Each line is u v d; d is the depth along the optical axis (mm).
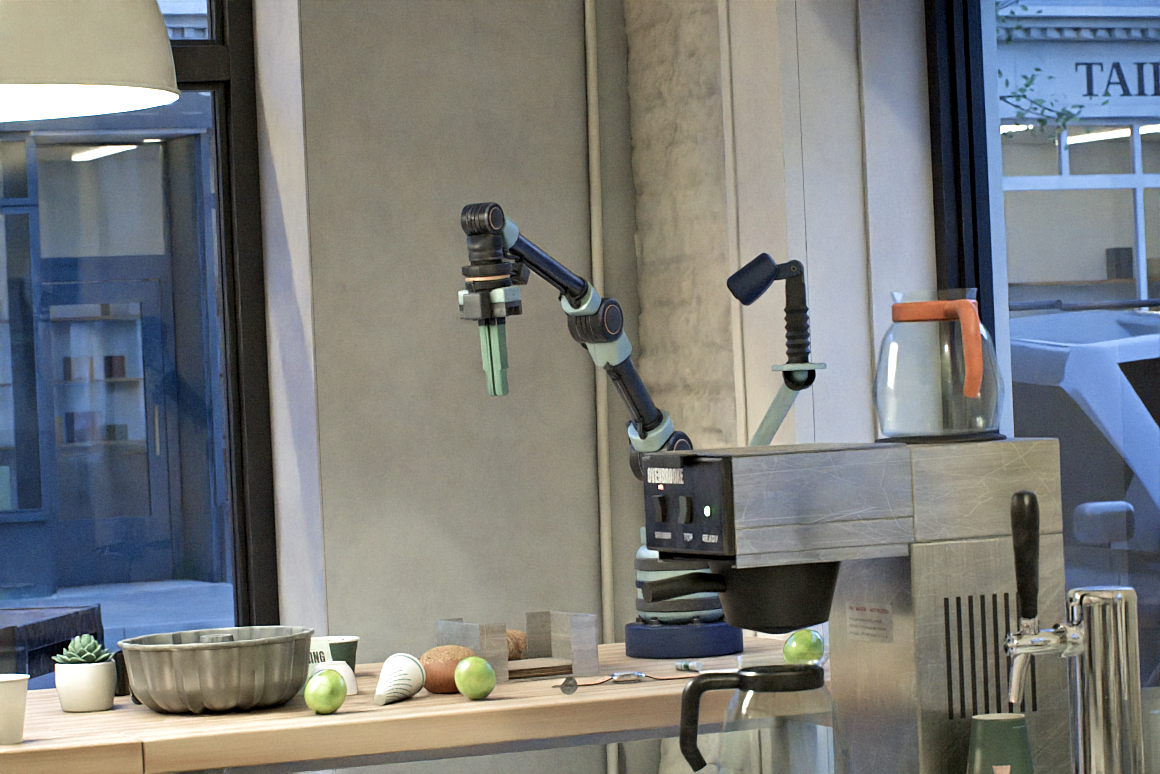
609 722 4426
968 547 3870
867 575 3936
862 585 3948
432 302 5667
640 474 5001
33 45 4003
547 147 5754
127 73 4096
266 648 4425
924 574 3846
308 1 5578
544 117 5752
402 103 5646
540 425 5747
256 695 4424
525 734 4376
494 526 5711
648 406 4951
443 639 4785
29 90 4514
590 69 5767
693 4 5575
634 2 5781
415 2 5656
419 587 5655
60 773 4121
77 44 4038
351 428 5606
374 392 5623
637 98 5793
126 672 4758
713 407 5559
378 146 5628
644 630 4983
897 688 3883
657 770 5835
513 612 5725
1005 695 3890
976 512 3875
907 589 3851
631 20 5796
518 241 4696
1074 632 3622
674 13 5651
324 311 5588
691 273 5647
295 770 4637
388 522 5633
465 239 5692
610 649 5177
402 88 5646
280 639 4428
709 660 4915
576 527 5774
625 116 5815
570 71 5773
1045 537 3913
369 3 5622
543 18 5752
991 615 3882
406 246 5648
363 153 5617
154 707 4467
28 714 4540
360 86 5615
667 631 4964
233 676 4406
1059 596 3920
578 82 5779
